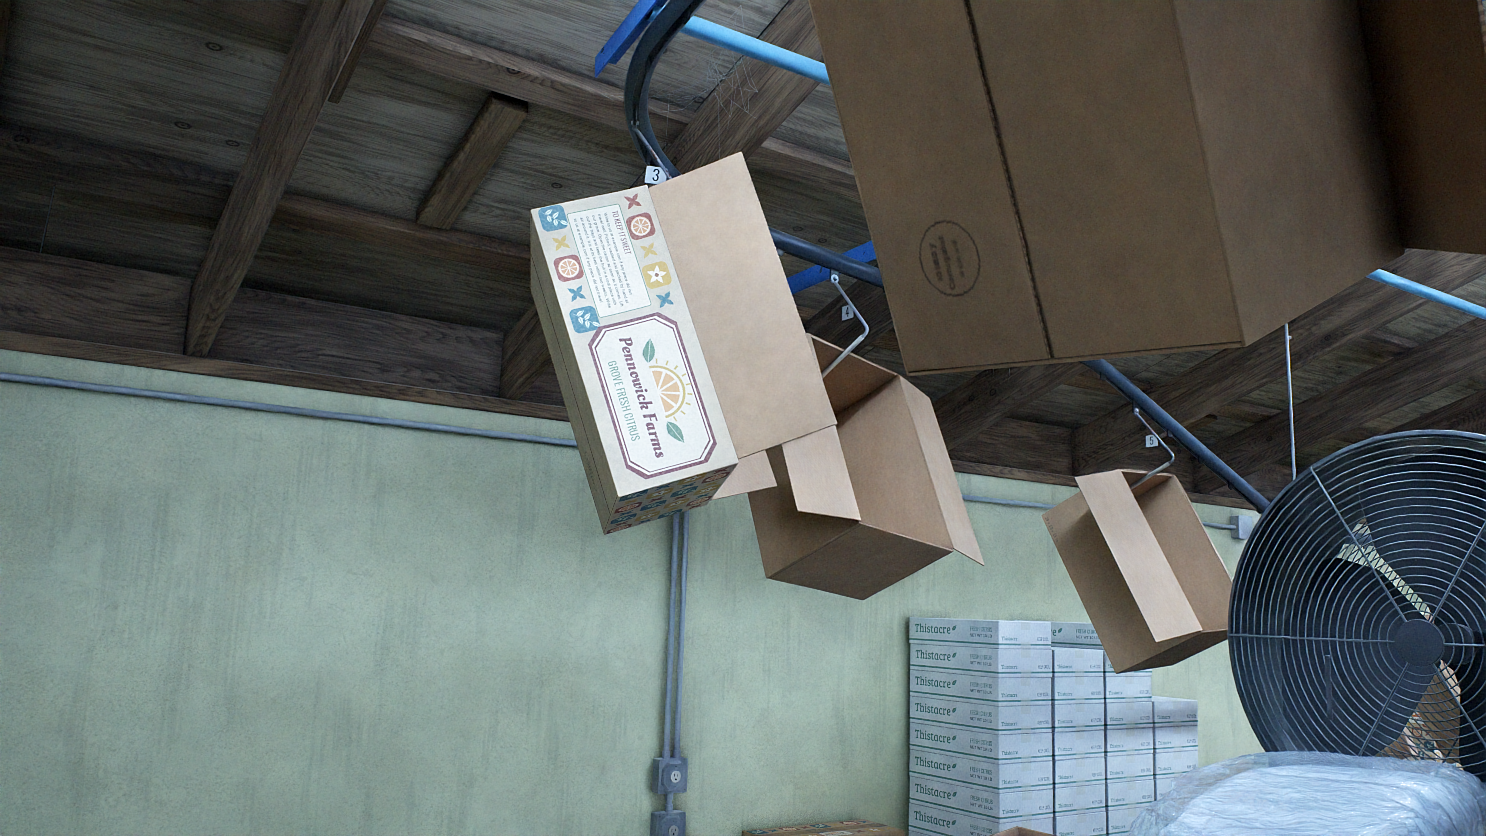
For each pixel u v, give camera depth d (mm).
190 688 2835
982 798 3789
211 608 2882
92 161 2503
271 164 2318
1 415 2675
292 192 2762
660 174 2082
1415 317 4442
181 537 2862
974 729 3853
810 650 3934
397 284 3184
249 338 3032
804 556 2405
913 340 1139
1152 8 849
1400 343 4551
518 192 2894
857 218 3233
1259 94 905
